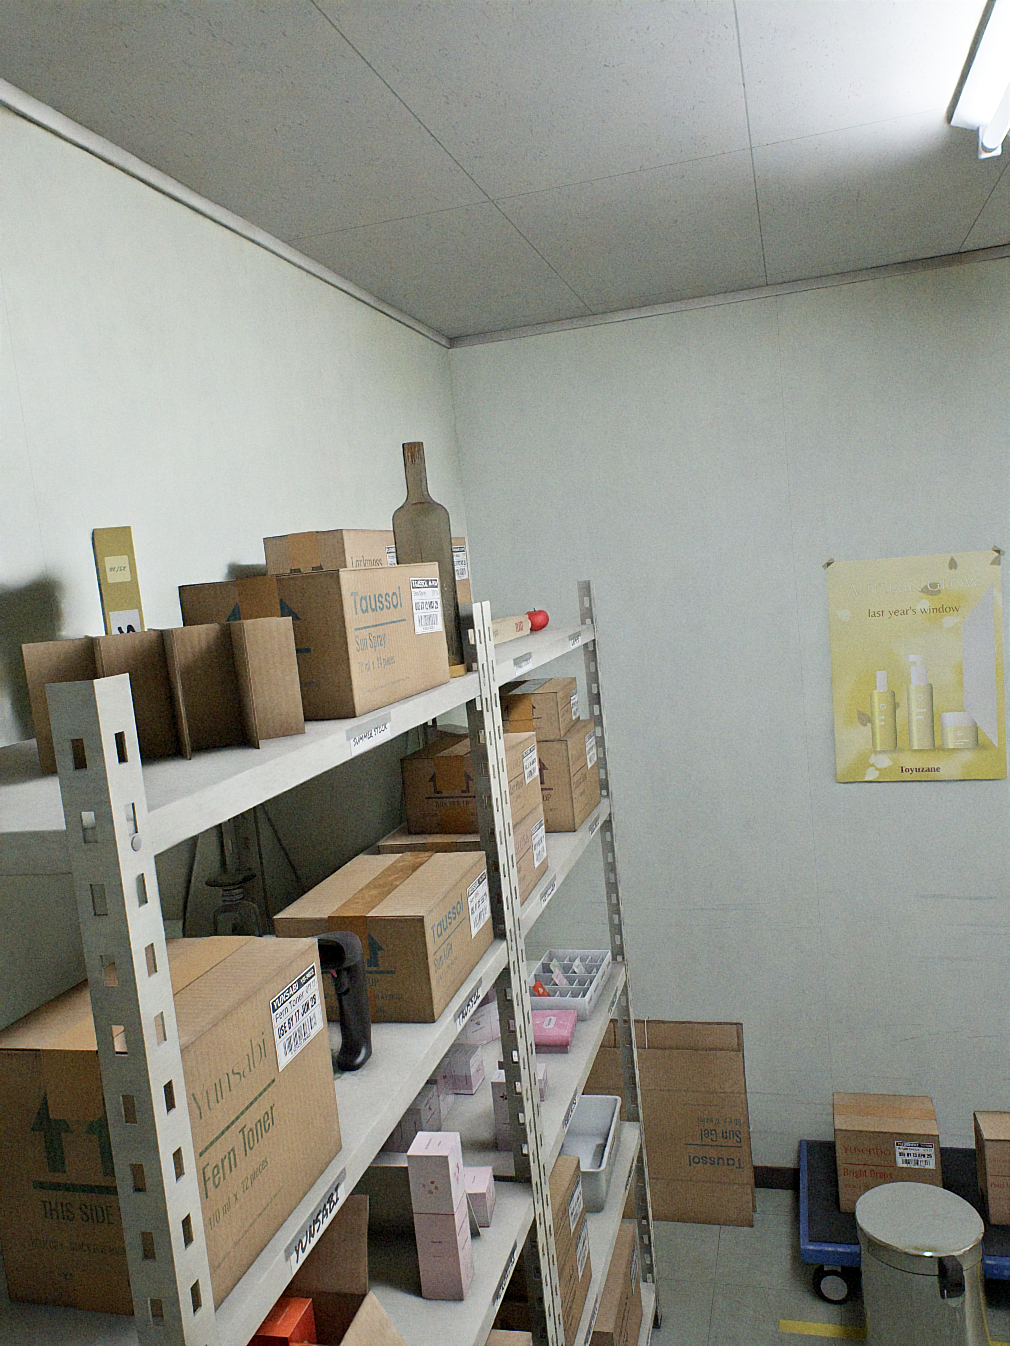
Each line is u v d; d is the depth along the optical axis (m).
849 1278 2.598
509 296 2.625
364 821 2.254
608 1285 2.299
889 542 2.799
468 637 1.591
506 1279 1.479
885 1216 2.306
